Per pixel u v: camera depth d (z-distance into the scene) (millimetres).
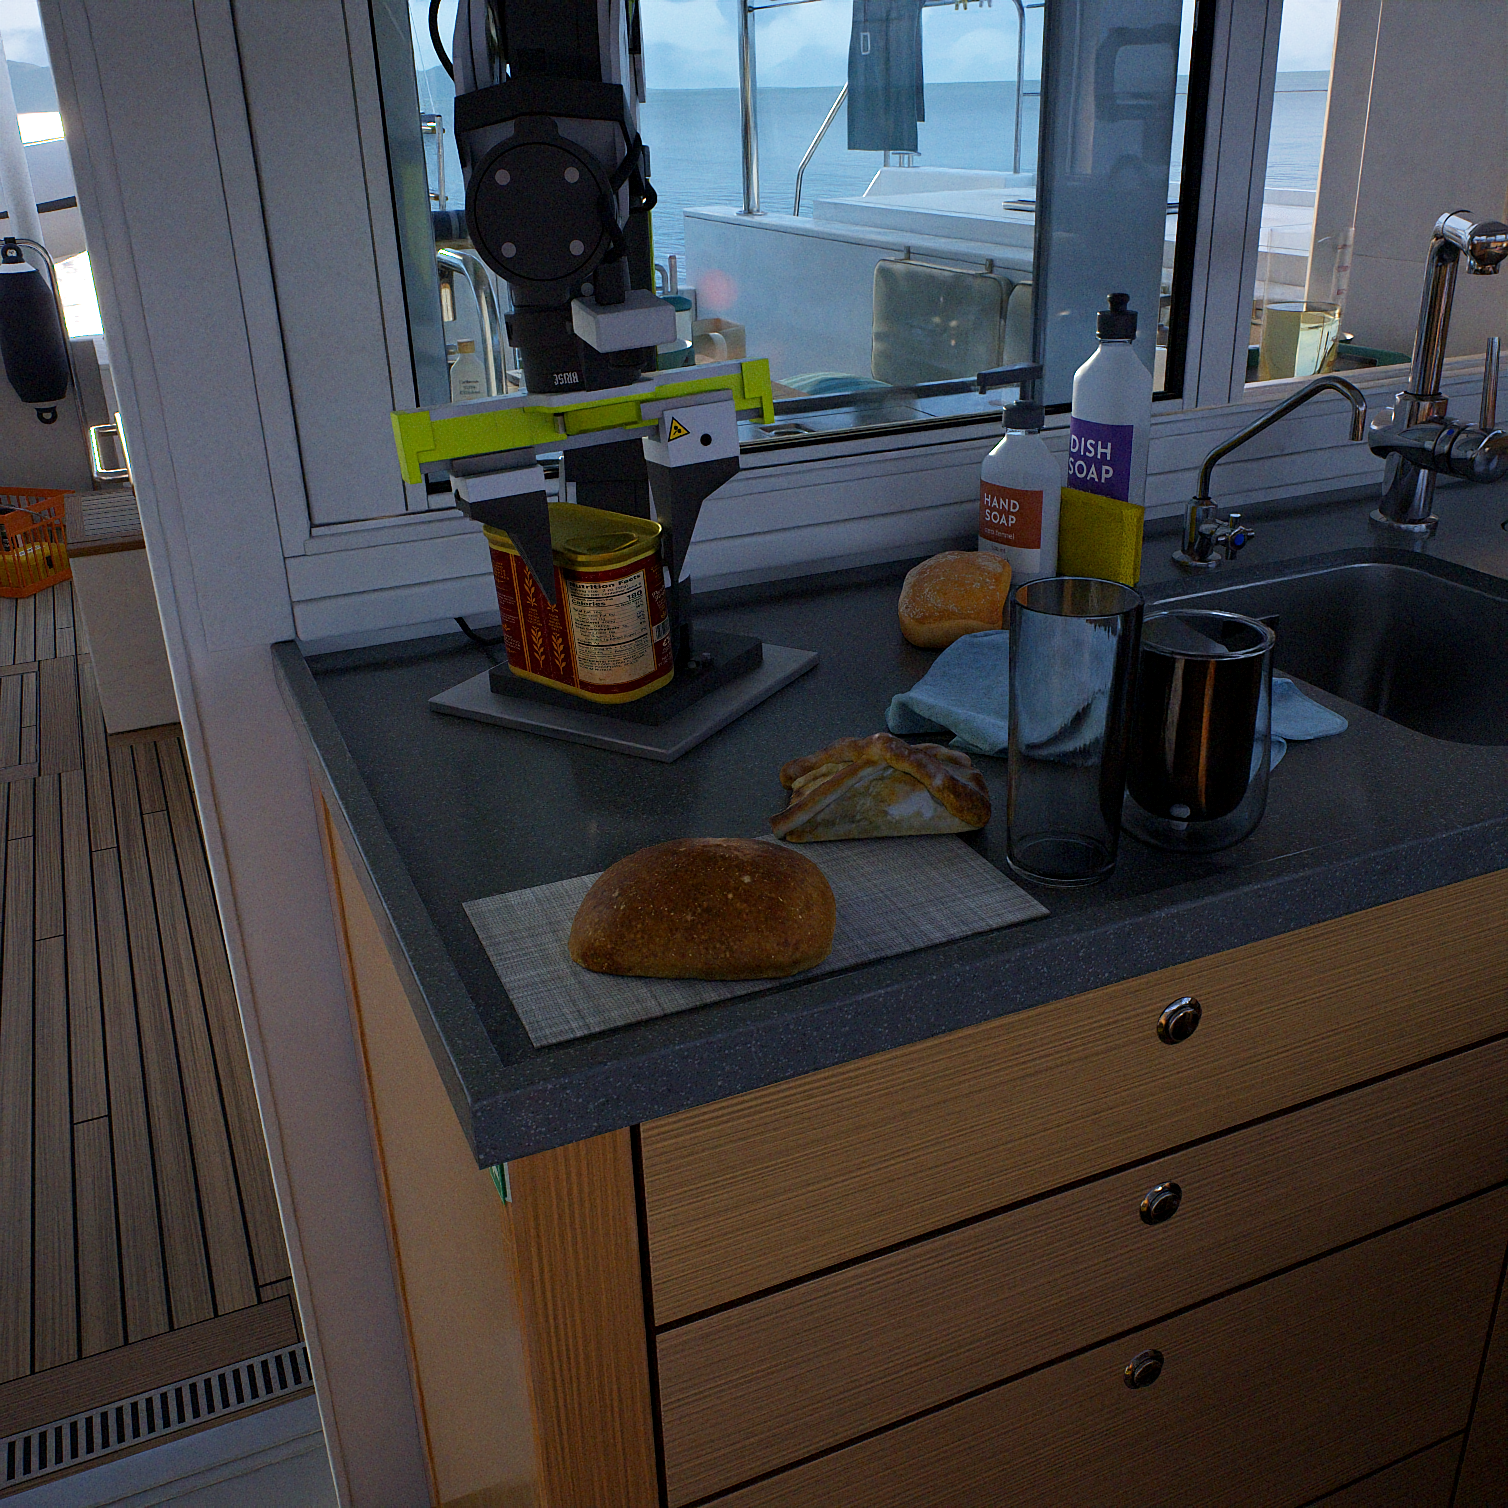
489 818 882
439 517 1155
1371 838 795
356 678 1103
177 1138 2077
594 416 700
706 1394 744
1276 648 1322
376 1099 1210
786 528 1272
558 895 792
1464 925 856
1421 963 852
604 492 966
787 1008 665
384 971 966
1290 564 1308
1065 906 769
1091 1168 800
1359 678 1366
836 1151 719
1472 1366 1041
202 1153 2046
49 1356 1721
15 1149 2066
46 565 4478
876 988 678
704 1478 765
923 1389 810
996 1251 793
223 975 2463
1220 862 807
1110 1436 896
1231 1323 905
